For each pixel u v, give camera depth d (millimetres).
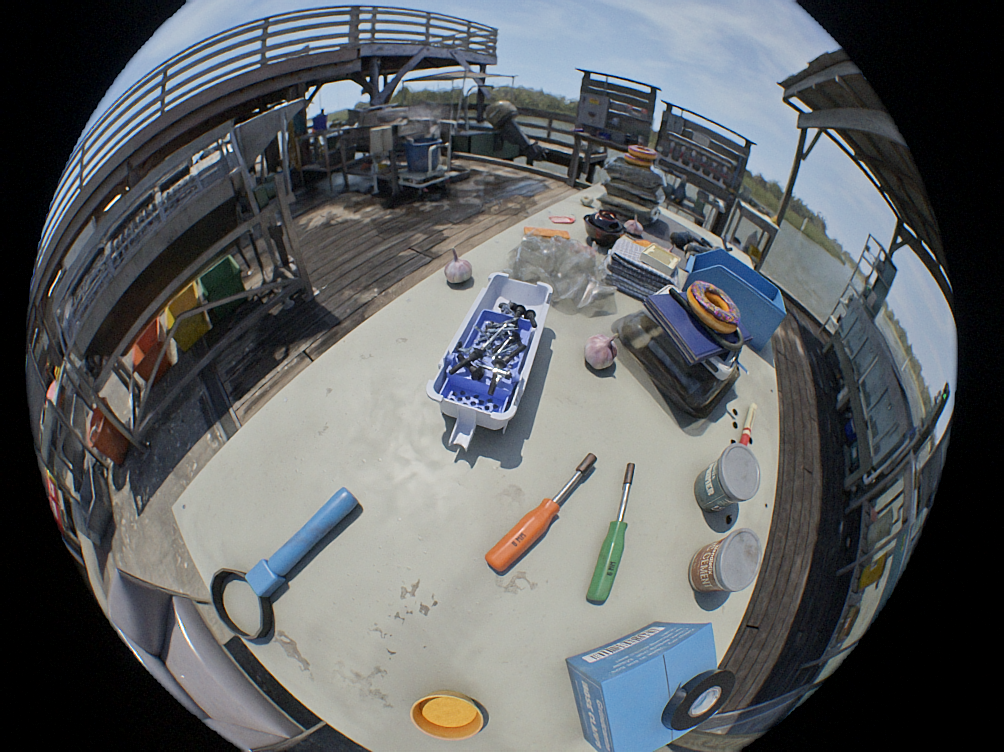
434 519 312
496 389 360
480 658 200
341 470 338
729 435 391
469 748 93
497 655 203
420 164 2898
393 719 119
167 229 756
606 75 2278
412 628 219
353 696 134
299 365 1491
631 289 610
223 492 277
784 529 873
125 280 586
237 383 1359
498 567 261
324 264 2157
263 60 1600
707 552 242
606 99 2514
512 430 397
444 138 4388
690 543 283
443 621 230
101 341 514
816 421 1346
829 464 1068
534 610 243
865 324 1095
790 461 1160
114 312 573
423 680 172
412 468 352
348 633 200
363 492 324
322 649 174
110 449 592
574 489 344
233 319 1715
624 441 390
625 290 615
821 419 1353
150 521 611
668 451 378
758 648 402
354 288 1949
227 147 925
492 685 174
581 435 395
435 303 553
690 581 242
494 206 2968
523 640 217
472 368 355
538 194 3349
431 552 285
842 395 1415
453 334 504
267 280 1951
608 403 431
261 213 1273
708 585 209
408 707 138
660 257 575
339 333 1666
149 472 807
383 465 351
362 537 286
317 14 1520
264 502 287
